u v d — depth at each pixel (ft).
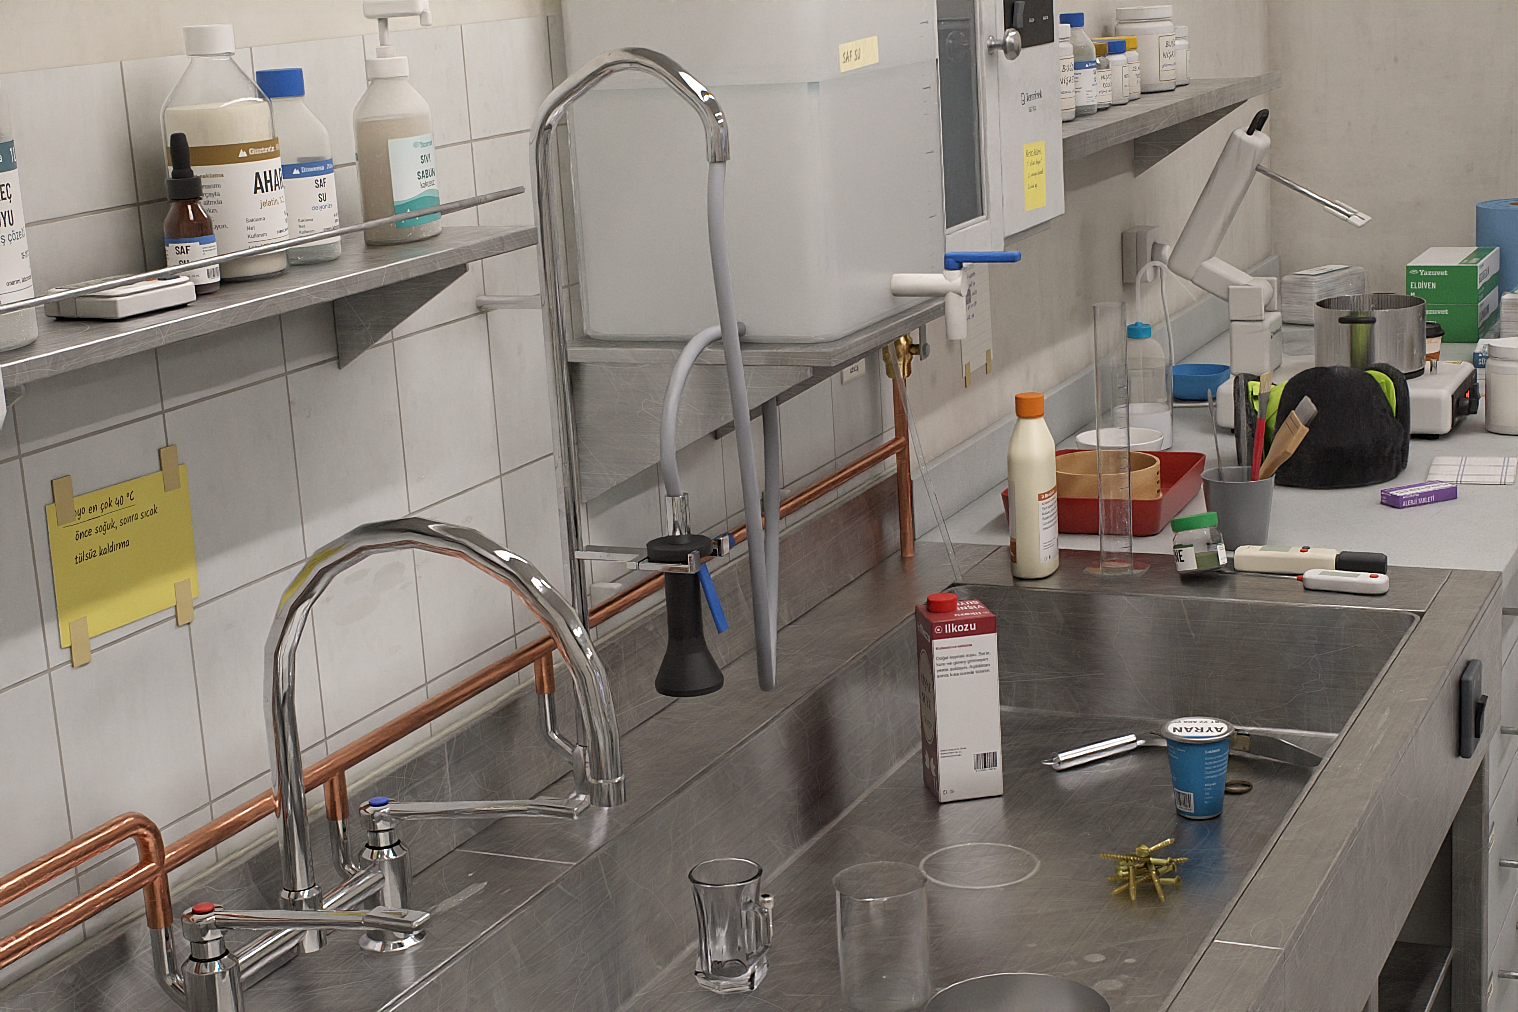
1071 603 9.139
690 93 6.479
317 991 5.980
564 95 6.644
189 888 5.820
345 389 6.367
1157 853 7.818
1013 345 11.241
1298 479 10.501
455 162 6.807
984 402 10.912
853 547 9.458
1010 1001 6.536
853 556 9.462
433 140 6.142
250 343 5.989
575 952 6.672
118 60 5.507
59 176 5.340
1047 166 9.135
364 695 6.508
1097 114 11.020
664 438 6.744
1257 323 11.723
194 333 5.024
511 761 7.140
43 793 5.378
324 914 5.362
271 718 5.728
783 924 7.442
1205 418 12.101
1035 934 7.251
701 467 8.310
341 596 6.390
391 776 6.562
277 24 6.040
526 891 6.535
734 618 8.497
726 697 8.107
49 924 5.219
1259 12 15.275
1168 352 13.446
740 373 6.659
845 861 7.917
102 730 5.548
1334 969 6.443
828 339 7.153
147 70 5.594
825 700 8.207
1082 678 9.184
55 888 5.427
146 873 5.501
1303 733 8.849
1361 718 7.496
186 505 5.781
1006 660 9.303
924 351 9.543
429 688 6.800
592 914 6.756
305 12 6.144
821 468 9.253
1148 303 13.265
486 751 7.008
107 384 5.513
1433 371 11.555
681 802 7.242
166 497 5.712
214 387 5.867
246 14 5.926
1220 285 11.802
